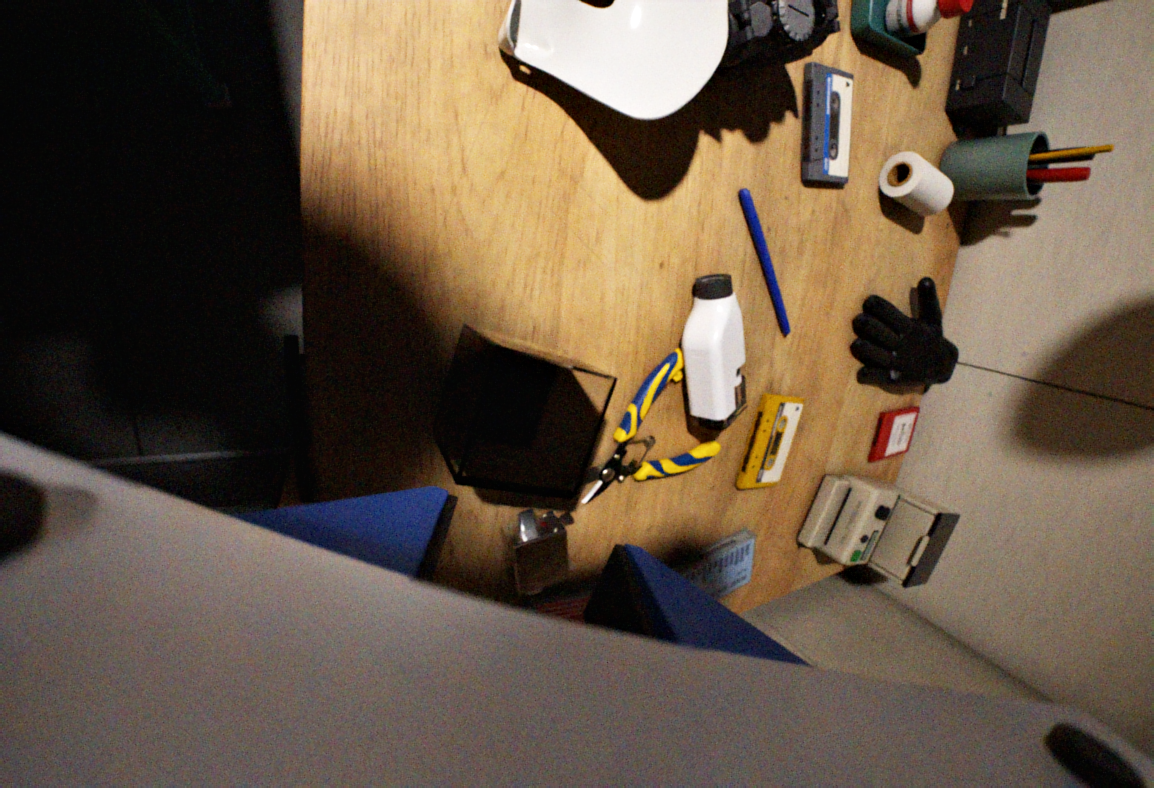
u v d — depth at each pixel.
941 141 0.468
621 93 0.259
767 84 0.343
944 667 0.511
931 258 0.520
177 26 0.521
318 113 0.226
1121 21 0.376
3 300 0.657
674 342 0.377
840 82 0.364
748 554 0.486
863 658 0.528
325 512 0.057
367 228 0.256
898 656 0.530
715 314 0.343
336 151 0.236
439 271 0.282
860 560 0.533
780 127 0.361
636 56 0.265
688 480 0.432
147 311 0.766
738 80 0.331
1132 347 0.399
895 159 0.417
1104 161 0.406
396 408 0.295
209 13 0.672
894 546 0.521
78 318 0.717
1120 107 0.388
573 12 0.250
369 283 0.266
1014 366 0.502
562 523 0.382
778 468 0.476
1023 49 0.396
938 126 0.458
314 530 0.051
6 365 0.682
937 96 0.443
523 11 0.244
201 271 0.790
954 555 0.571
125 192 0.698
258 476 0.835
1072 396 0.449
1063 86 0.428
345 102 0.230
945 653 0.534
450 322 0.295
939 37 0.419
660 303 0.360
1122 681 0.402
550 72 0.256
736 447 0.449
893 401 0.569
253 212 0.802
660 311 0.362
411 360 0.291
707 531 0.468
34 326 0.688
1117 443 0.413
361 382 0.281
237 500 0.745
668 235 0.345
